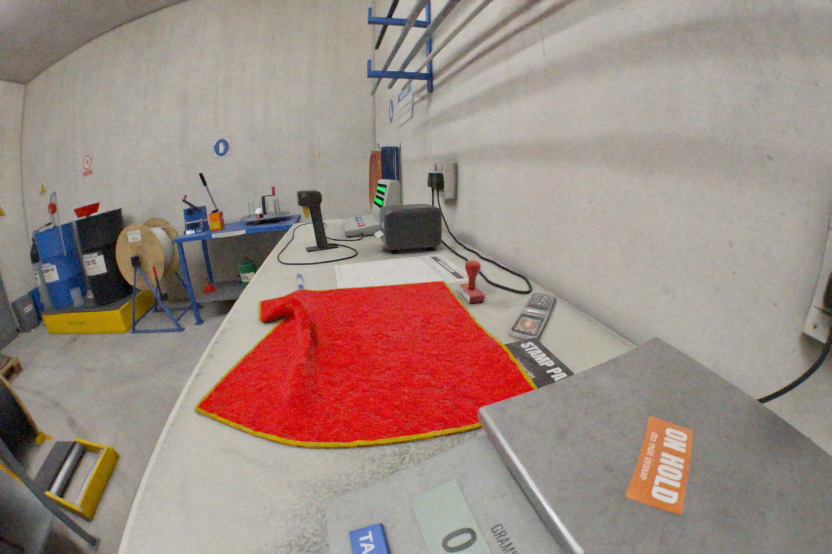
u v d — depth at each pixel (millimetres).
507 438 145
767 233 156
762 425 84
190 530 116
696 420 118
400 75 1031
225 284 2510
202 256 2538
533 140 560
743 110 153
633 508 83
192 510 135
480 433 249
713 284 234
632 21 252
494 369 325
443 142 1053
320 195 853
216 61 1994
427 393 303
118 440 827
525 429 150
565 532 83
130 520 95
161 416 1103
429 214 824
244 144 2364
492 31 604
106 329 1740
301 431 242
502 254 749
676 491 80
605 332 401
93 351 1452
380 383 319
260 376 316
